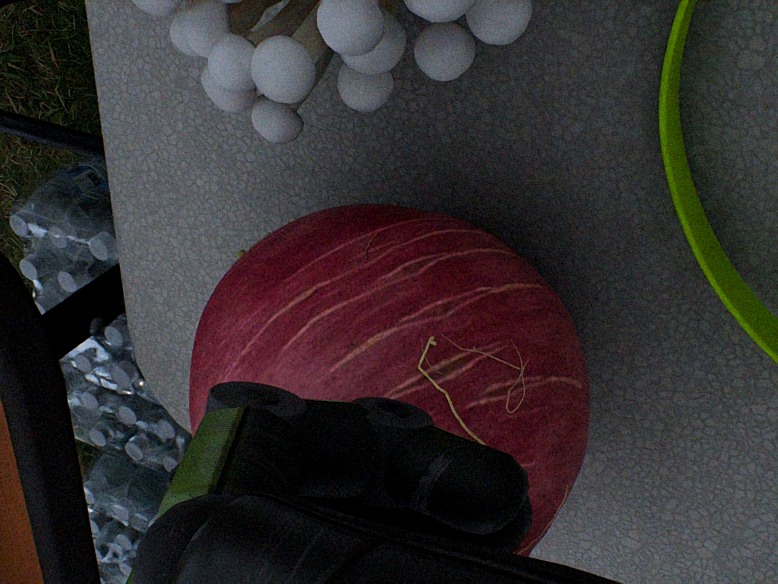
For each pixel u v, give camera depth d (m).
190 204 0.305
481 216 0.259
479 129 0.247
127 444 1.329
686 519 0.276
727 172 0.223
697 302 0.242
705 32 0.211
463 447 0.134
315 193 0.281
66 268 1.219
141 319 0.343
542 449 0.204
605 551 0.296
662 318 0.249
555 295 0.229
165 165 0.302
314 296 0.203
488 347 0.199
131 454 1.337
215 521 0.091
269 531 0.088
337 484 0.133
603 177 0.238
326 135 0.269
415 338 0.195
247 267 0.221
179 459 1.302
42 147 1.386
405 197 0.267
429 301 0.199
